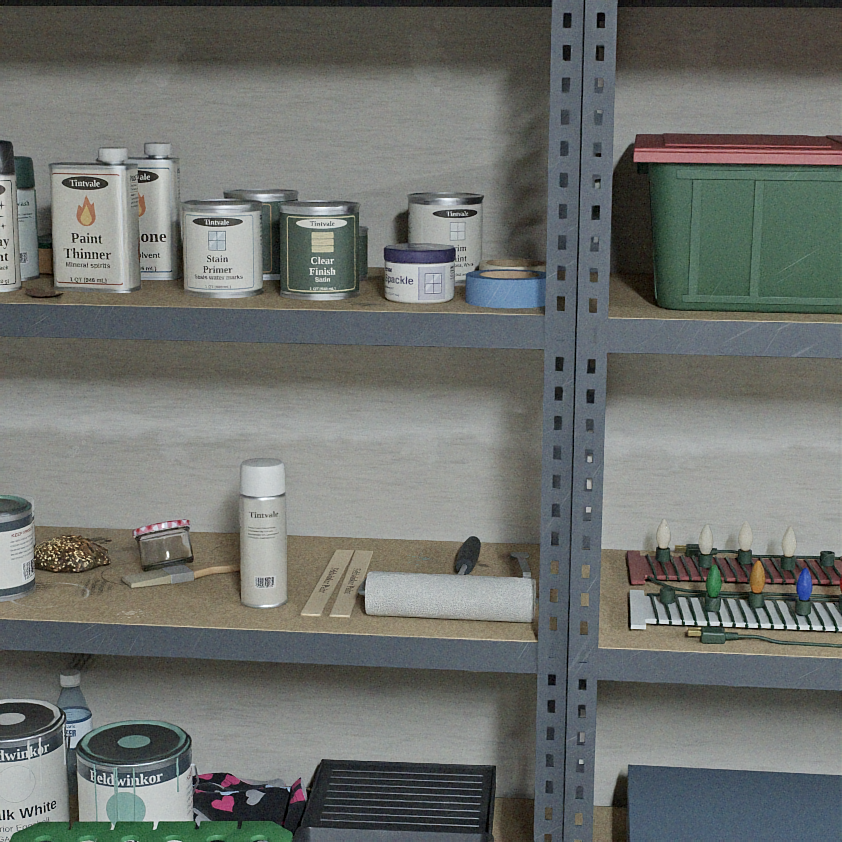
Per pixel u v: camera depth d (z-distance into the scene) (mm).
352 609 2285
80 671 2756
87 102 2552
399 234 2542
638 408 2558
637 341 2056
